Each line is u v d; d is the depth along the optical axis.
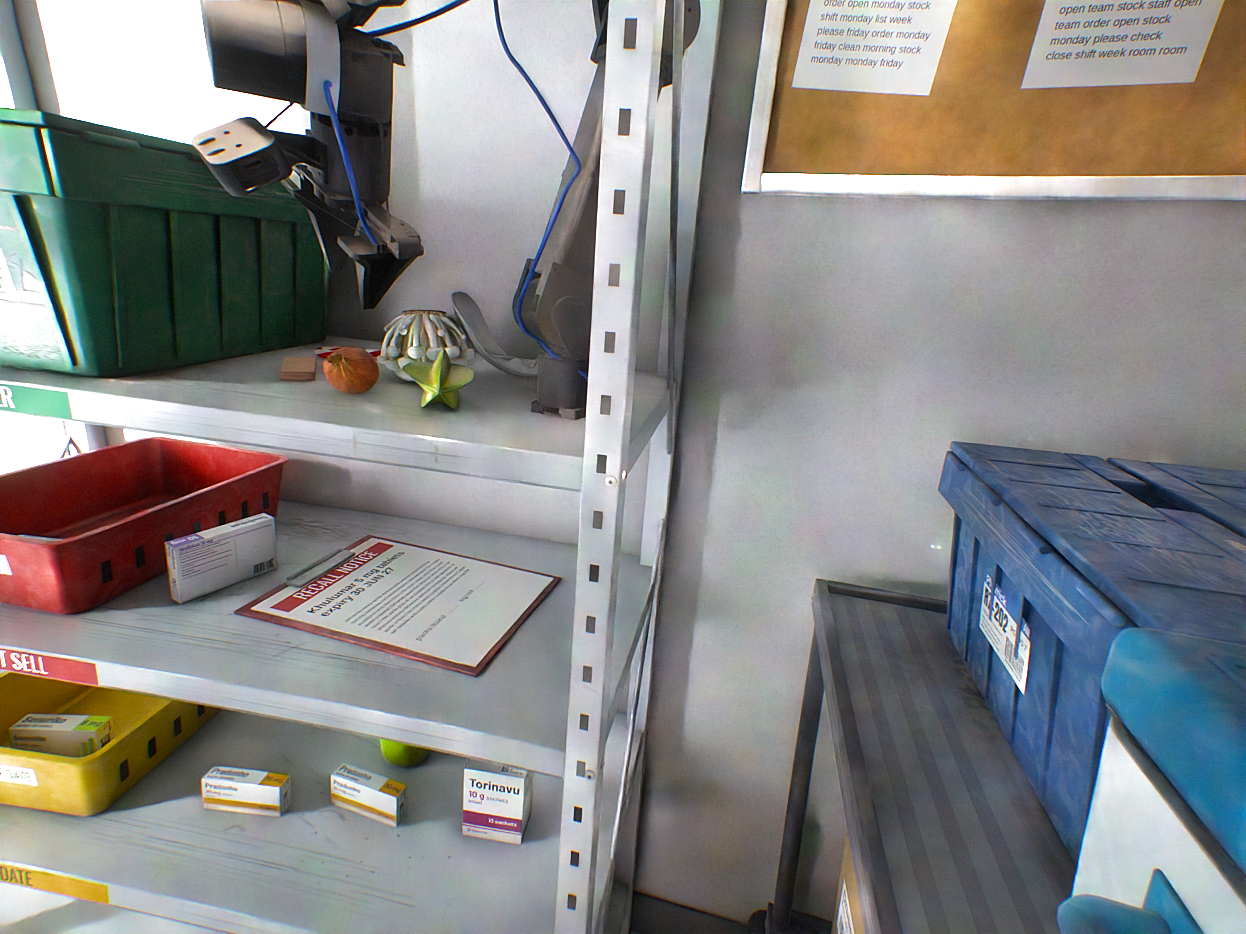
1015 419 0.841
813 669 0.876
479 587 0.867
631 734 0.874
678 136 0.598
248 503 0.974
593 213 0.598
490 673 0.710
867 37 0.755
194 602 0.813
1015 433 0.846
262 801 0.870
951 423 0.858
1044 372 0.821
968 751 0.605
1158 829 0.286
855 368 0.864
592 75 0.840
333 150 0.509
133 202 0.628
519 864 0.826
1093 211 0.769
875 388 0.866
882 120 0.773
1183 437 0.811
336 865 0.816
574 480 0.536
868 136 0.780
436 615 0.799
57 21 0.977
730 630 1.007
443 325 0.740
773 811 1.076
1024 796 0.563
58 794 0.859
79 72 0.990
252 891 0.785
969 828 0.526
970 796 0.556
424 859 0.826
